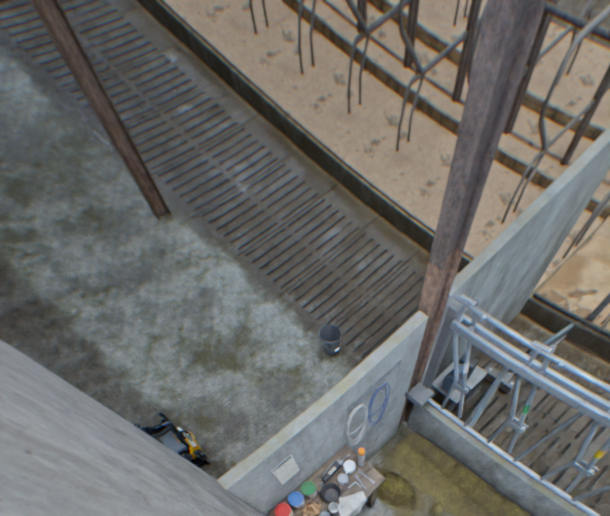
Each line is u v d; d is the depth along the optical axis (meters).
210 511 0.861
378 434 2.931
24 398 0.547
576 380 3.708
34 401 0.569
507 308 3.427
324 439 2.034
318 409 1.752
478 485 3.107
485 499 3.105
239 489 1.659
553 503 2.672
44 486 0.357
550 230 2.768
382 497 3.138
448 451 3.220
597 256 4.006
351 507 2.206
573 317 3.734
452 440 3.020
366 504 3.105
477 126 1.326
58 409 0.626
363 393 2.008
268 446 1.661
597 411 1.854
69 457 0.469
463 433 2.874
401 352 2.038
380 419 2.656
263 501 1.997
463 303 1.972
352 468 2.324
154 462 0.845
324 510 2.205
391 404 2.606
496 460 2.779
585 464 2.255
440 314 2.163
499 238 2.212
